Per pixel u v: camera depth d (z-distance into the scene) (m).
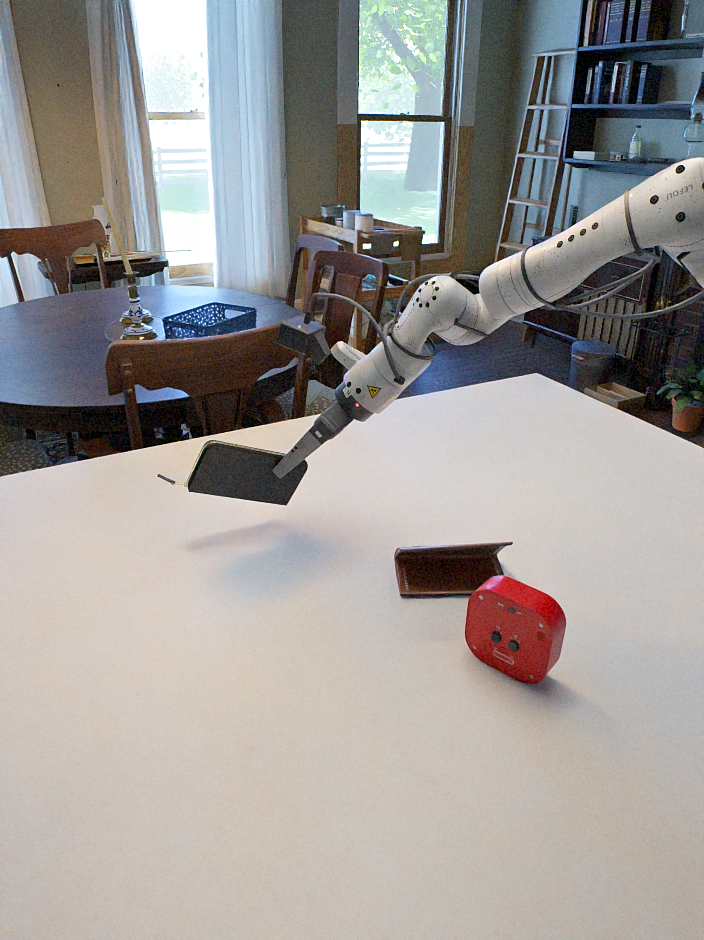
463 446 1.377
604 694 0.779
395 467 1.290
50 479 1.234
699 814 0.637
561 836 0.619
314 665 0.819
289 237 4.657
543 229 4.964
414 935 0.539
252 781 0.671
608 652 0.842
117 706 0.756
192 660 0.824
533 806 0.648
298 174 4.503
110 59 3.597
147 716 0.744
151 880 0.577
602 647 0.850
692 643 0.856
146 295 2.942
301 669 0.813
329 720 0.743
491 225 5.454
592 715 0.751
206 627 0.878
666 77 3.912
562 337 4.521
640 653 0.840
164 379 1.543
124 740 0.713
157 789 0.661
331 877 0.583
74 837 0.611
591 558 1.026
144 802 0.647
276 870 0.588
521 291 0.790
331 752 0.705
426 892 0.572
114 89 3.682
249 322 2.252
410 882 0.580
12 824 0.621
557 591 0.953
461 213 5.244
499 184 5.329
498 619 0.784
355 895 0.569
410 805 0.649
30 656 0.824
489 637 0.803
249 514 1.132
